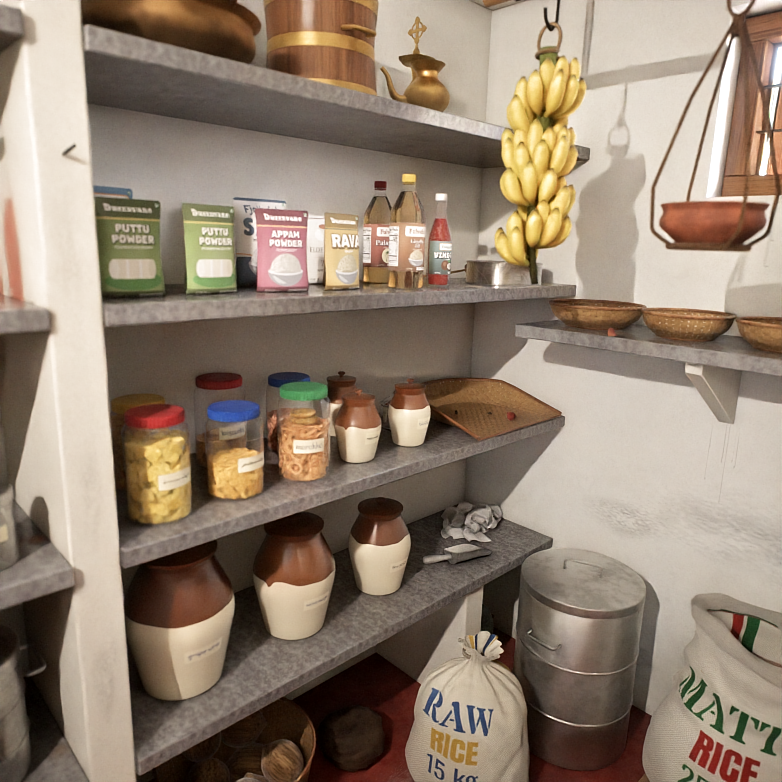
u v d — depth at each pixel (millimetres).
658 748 1538
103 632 1087
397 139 1588
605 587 1709
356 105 1240
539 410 2044
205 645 1296
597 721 1695
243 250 1447
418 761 1623
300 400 1357
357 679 2069
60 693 1205
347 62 1305
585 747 1711
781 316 1549
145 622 1254
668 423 1789
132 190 1361
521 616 1788
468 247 2160
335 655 1489
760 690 1344
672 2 1636
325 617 1636
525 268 1809
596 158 1841
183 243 1461
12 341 1115
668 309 1648
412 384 1670
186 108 1286
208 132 1455
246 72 1070
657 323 1513
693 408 1733
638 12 1701
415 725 1656
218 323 1560
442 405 2104
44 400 1014
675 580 1836
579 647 1649
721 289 1641
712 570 1754
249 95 1152
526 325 1717
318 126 1442
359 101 1243
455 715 1530
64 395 974
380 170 1830
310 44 1282
